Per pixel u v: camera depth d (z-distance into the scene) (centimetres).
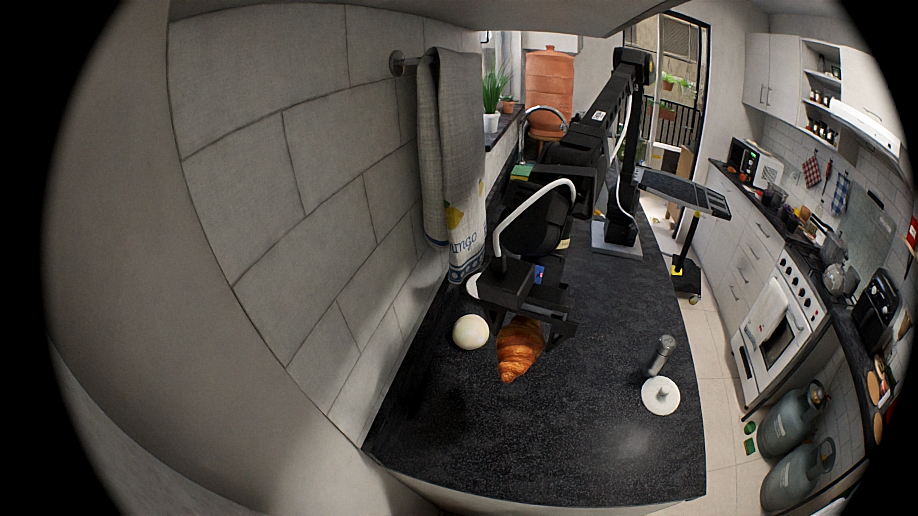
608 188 125.2
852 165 48.7
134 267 8.0
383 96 32.5
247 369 18.2
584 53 180.3
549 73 119.6
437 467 40.6
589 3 23.6
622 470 37.2
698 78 270.0
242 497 13.6
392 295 43.7
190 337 12.7
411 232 47.5
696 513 70.7
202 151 12.1
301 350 24.9
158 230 9.9
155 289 9.8
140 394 7.0
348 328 33.0
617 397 49.4
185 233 12.2
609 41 168.2
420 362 52.9
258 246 19.0
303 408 25.2
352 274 33.1
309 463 24.8
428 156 39.4
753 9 90.2
